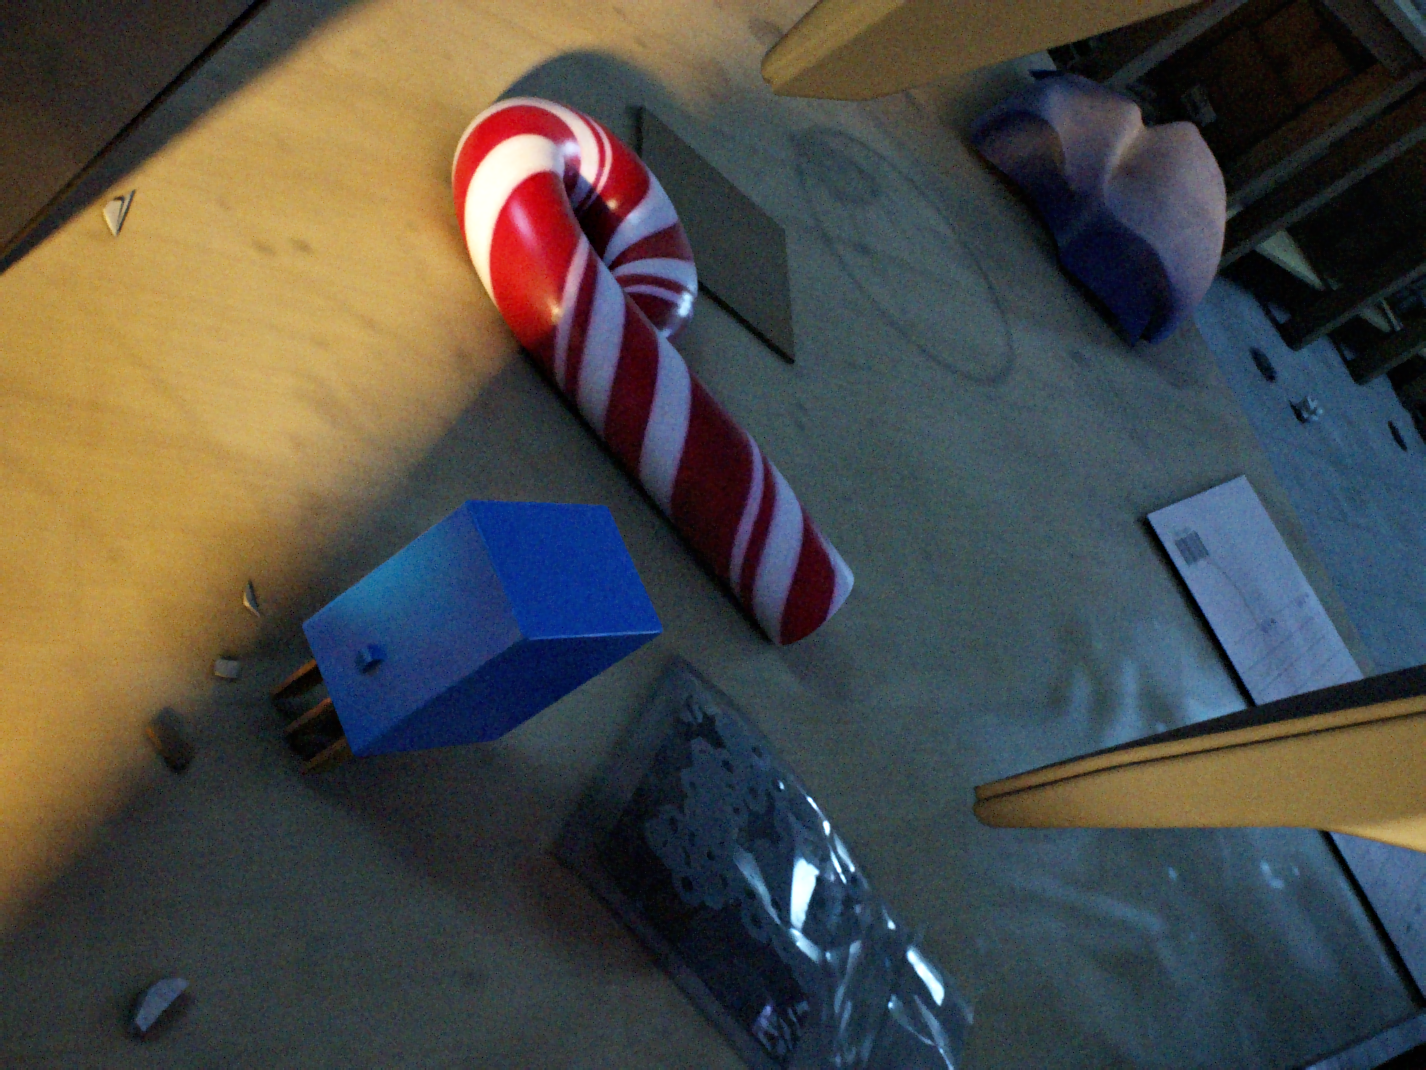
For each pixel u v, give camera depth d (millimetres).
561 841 233
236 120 258
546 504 197
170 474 213
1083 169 526
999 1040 288
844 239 408
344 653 195
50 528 195
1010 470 413
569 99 341
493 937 215
